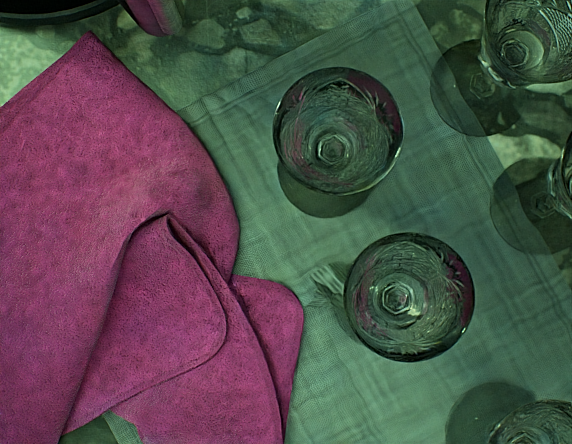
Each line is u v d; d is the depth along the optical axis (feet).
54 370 2.482
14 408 2.507
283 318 2.560
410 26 2.601
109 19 2.601
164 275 2.516
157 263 2.506
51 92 2.574
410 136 2.590
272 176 2.583
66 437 2.558
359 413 2.561
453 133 2.589
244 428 2.515
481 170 2.587
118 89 2.557
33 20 2.546
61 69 2.570
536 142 2.594
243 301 2.563
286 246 2.576
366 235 2.579
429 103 2.592
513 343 2.570
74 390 2.501
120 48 2.598
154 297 2.528
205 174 2.528
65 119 2.574
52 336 2.477
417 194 2.584
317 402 2.561
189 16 2.602
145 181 2.517
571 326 2.572
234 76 2.597
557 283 2.576
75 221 2.525
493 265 2.577
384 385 2.564
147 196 2.476
